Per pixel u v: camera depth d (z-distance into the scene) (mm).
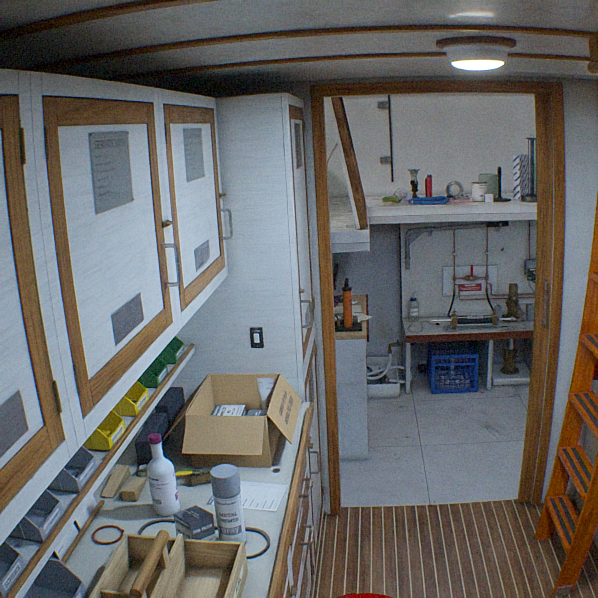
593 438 2625
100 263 1070
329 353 2758
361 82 2476
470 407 4027
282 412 1808
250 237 2054
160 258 1392
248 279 2089
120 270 1163
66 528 1129
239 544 1267
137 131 1260
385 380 4434
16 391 767
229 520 1355
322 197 2596
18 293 788
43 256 854
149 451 1745
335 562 2594
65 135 930
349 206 4073
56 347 885
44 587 1190
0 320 738
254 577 1270
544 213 2541
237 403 2041
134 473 1730
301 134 2413
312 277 2656
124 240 1187
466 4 937
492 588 2295
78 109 966
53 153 883
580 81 2370
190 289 1629
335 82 2487
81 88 974
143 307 1283
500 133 4372
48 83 855
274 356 2147
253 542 1399
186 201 1625
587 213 2503
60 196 910
